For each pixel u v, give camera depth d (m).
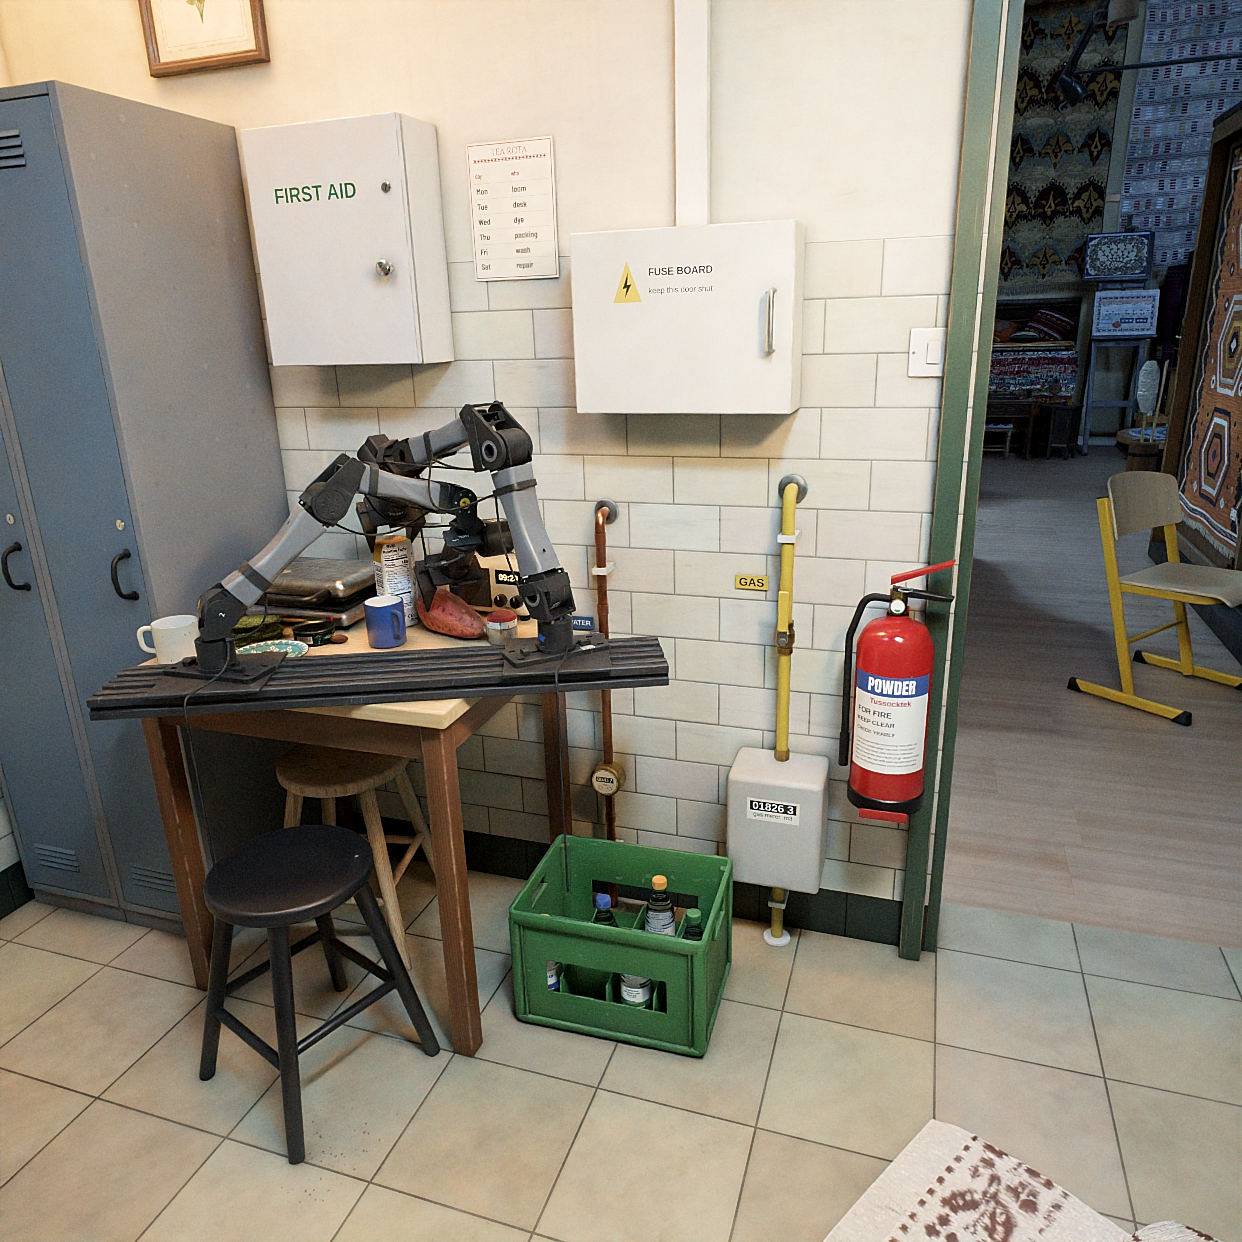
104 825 2.140
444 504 1.724
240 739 2.141
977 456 1.708
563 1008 1.838
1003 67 1.515
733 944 2.096
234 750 2.125
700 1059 1.773
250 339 2.078
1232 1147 1.554
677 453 1.892
